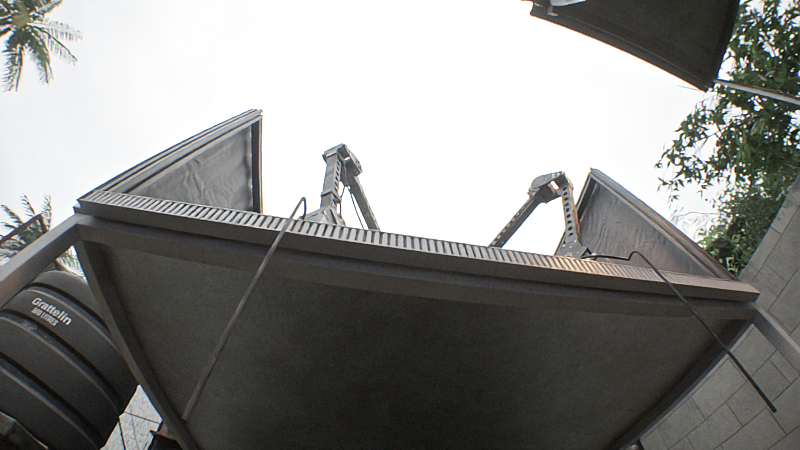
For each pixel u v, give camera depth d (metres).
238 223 0.484
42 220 1.756
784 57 2.562
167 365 0.704
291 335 0.624
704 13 1.650
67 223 0.445
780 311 1.209
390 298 0.571
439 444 0.877
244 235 0.484
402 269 0.519
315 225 0.512
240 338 0.634
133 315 0.614
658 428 1.886
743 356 1.388
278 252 0.501
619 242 1.257
